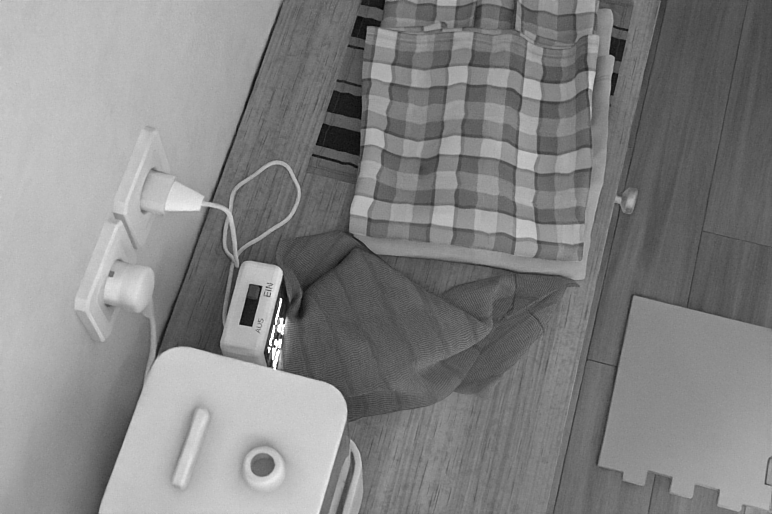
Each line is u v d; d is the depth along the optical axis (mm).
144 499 936
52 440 1027
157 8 1021
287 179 1330
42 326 942
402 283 1254
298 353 1215
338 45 1394
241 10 1269
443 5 1403
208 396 967
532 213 1284
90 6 884
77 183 941
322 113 1361
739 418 2049
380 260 1262
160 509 933
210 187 1316
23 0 779
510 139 1310
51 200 899
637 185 2225
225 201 1320
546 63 1361
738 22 2355
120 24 949
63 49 856
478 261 1279
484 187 1276
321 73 1380
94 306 1011
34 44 810
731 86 2302
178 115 1146
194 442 936
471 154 1294
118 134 1002
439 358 1222
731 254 2173
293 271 1273
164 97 1094
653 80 2307
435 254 1281
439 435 1221
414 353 1212
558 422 1226
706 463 2021
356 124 1354
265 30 1384
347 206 1317
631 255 2172
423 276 1286
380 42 1372
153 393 968
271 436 954
